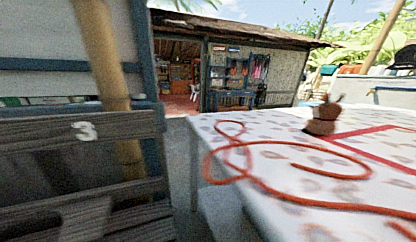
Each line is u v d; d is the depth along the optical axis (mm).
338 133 464
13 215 413
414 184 245
